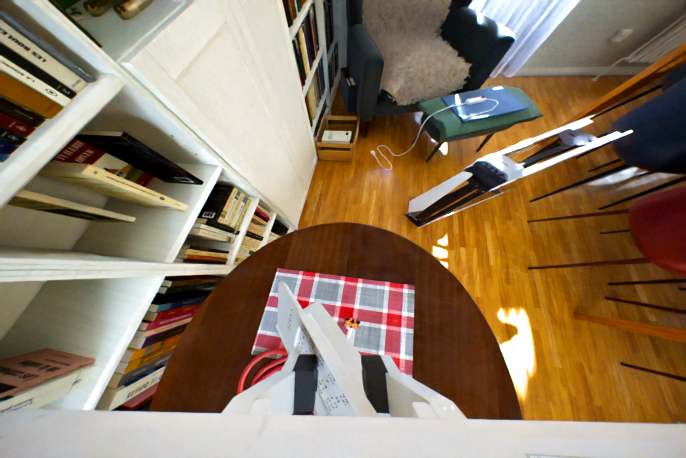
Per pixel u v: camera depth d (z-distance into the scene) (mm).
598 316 853
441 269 387
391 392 68
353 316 363
